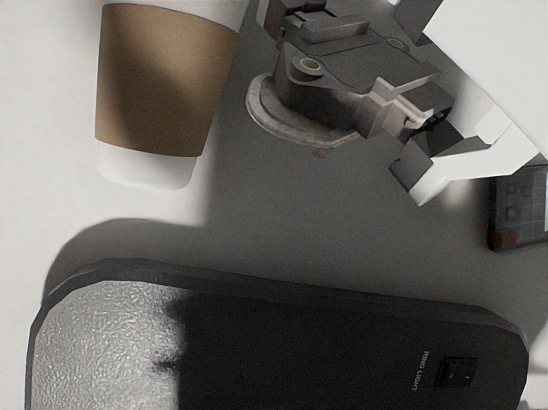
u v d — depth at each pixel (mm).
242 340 210
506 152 87
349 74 119
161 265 210
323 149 129
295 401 223
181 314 201
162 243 225
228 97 220
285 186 235
